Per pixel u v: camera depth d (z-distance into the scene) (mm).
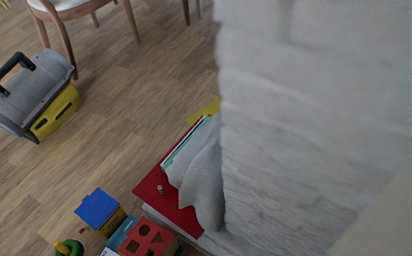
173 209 1015
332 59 345
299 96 412
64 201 1379
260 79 439
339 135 420
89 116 1726
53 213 1345
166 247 1011
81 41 2260
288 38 357
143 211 1306
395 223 329
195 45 2073
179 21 2300
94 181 1433
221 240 1030
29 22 2541
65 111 1650
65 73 1567
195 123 1256
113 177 1437
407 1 265
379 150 402
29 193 1427
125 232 1196
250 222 873
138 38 2113
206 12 2345
